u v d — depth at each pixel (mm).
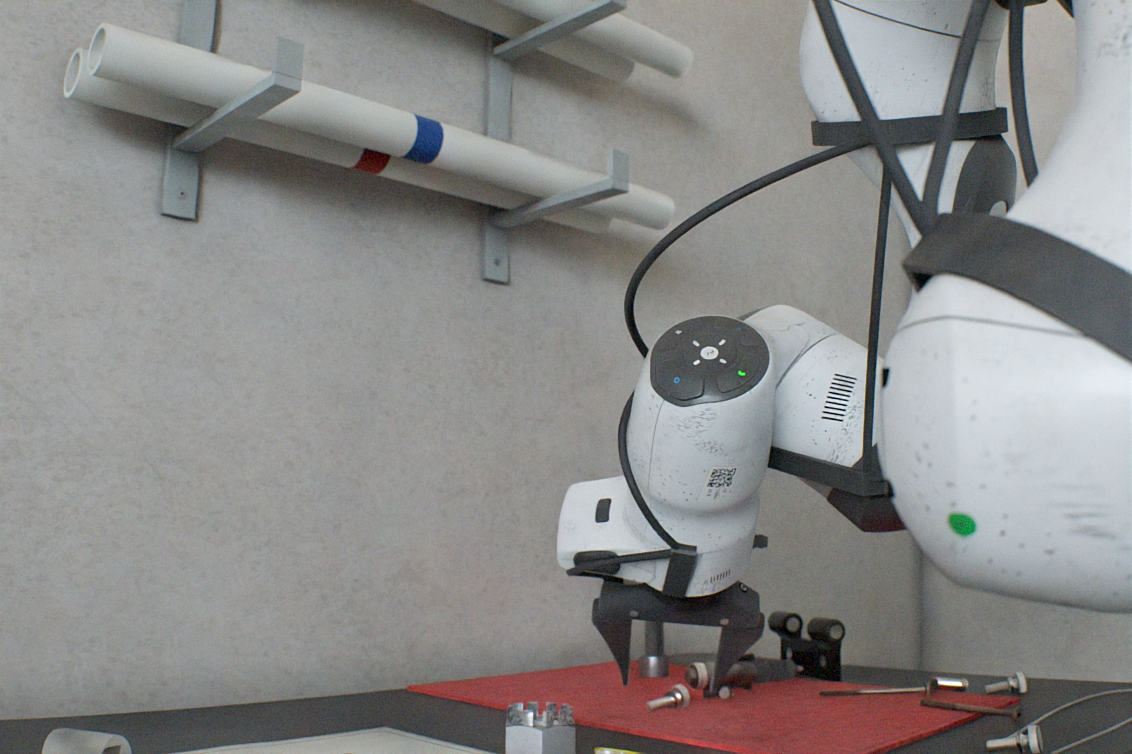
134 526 838
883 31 532
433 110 1109
